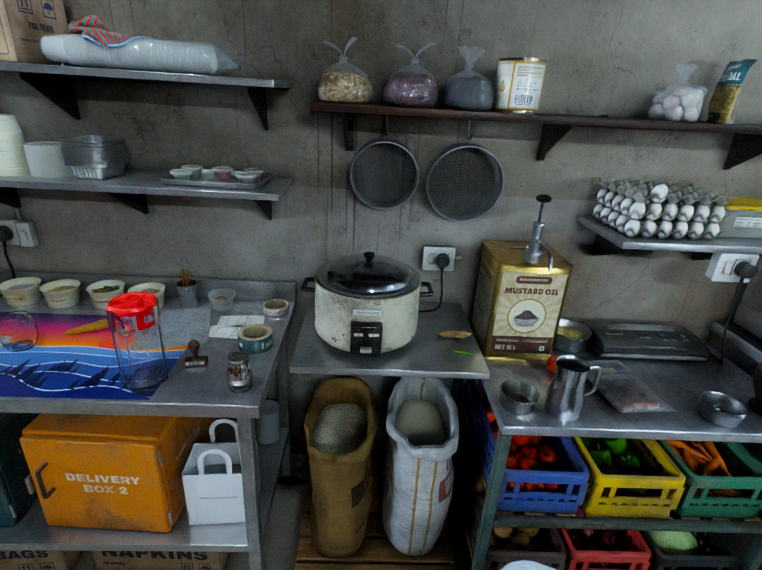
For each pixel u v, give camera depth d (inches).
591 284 66.95
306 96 55.87
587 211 62.49
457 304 67.00
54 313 59.57
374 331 48.51
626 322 69.65
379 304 48.62
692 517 54.90
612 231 54.91
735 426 48.94
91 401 43.93
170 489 54.17
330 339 51.79
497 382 54.46
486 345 58.94
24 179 49.67
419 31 53.33
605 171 60.35
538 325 57.68
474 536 63.17
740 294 68.13
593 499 53.02
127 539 54.12
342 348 51.30
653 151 59.45
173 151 58.15
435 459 53.44
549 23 53.30
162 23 52.47
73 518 54.30
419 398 67.57
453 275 65.90
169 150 58.09
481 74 55.31
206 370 49.59
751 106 57.51
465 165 59.63
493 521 52.79
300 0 51.84
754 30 54.12
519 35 53.73
